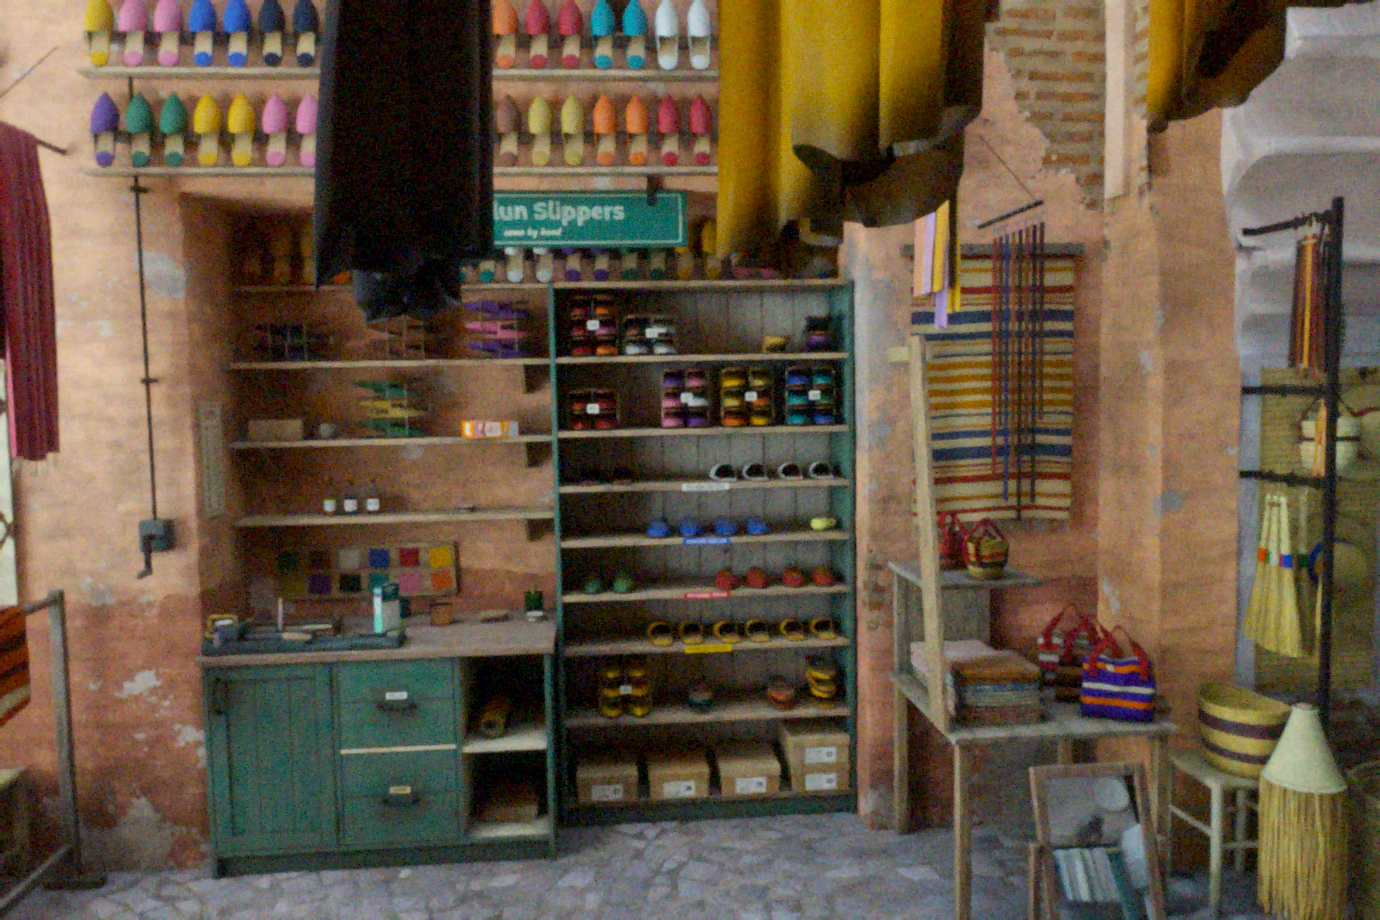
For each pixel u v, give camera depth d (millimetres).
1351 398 3545
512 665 4319
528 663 4324
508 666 4318
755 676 4433
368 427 4111
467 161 890
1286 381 3567
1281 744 3146
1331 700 3681
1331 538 3209
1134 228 3695
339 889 3632
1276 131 3478
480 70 956
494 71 3607
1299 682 3651
